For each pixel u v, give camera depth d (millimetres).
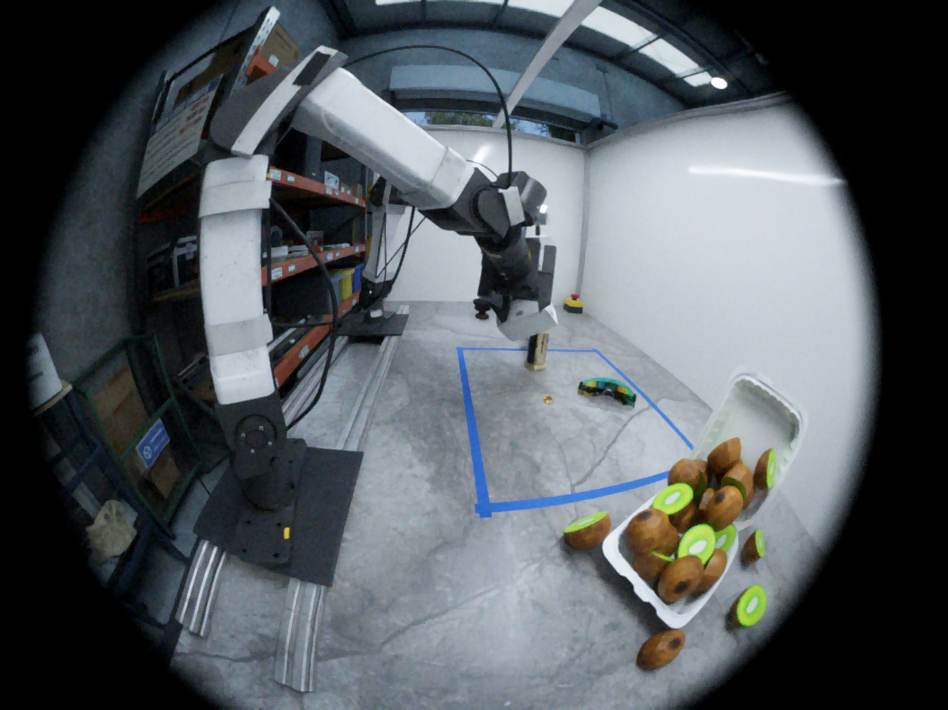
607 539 233
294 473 292
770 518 146
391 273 779
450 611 193
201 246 140
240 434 188
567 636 150
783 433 151
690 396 549
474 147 1005
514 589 215
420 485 354
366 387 522
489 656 140
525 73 464
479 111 2959
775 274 252
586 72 2551
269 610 146
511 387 599
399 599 203
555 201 1110
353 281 2989
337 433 439
